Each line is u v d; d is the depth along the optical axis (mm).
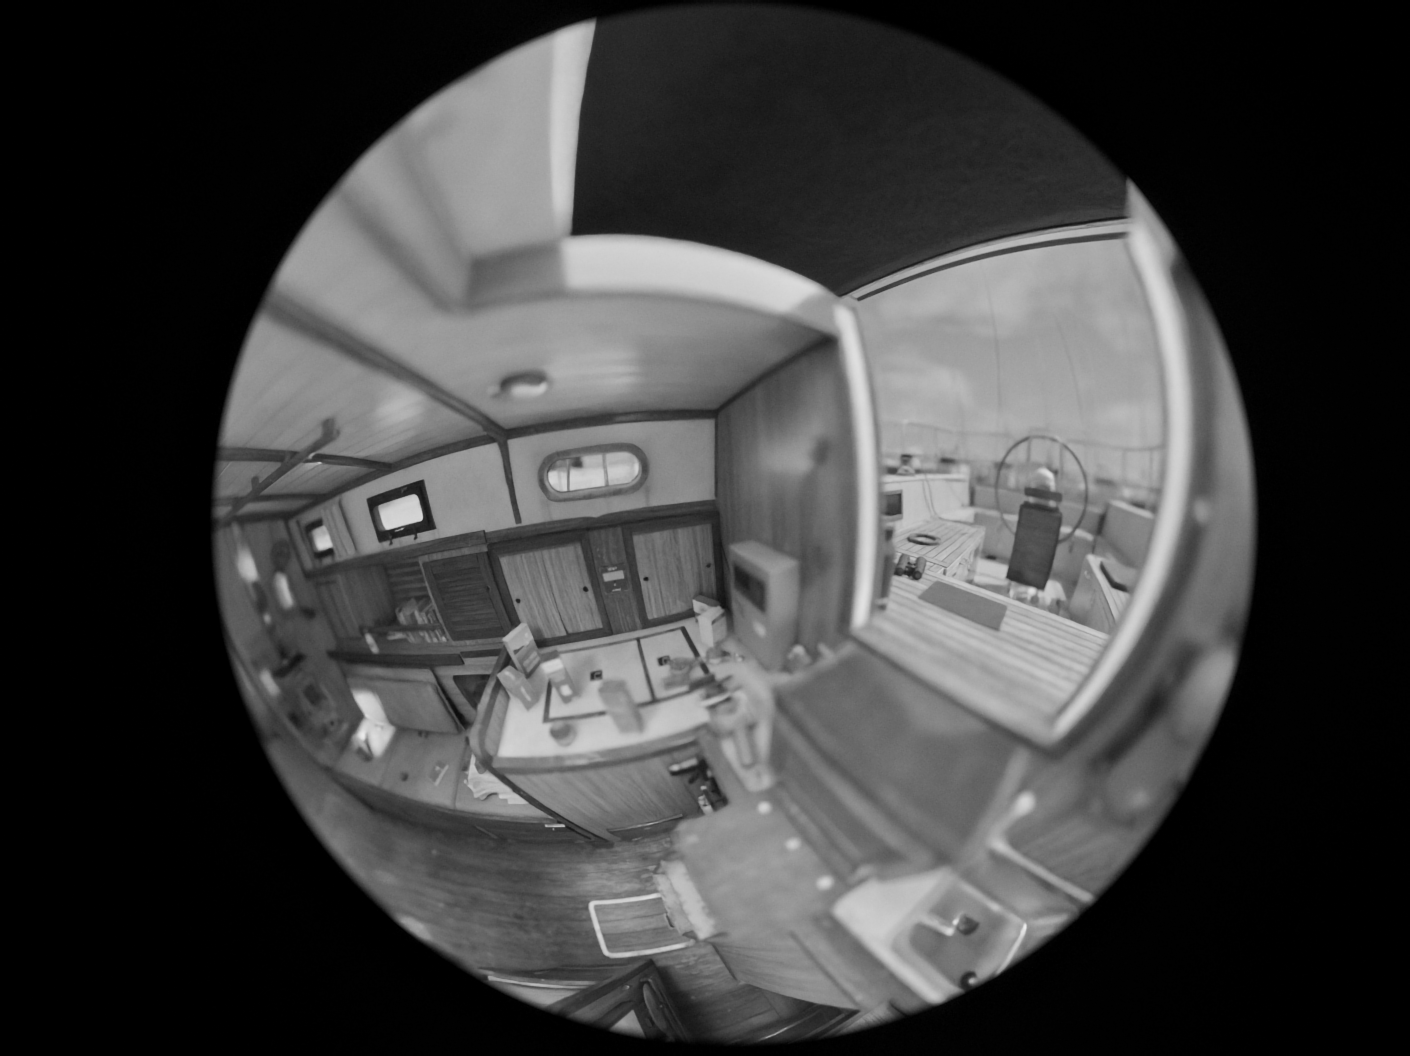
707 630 937
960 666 319
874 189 208
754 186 272
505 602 767
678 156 157
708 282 273
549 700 598
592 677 761
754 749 483
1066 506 1076
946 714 248
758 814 305
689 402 883
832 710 329
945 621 566
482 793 281
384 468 357
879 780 186
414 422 308
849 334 408
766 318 386
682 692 724
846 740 266
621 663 844
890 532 633
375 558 390
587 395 641
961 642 465
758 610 716
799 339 468
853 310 416
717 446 1052
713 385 746
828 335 427
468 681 794
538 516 859
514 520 810
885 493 1398
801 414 578
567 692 610
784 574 647
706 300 292
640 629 1068
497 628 821
